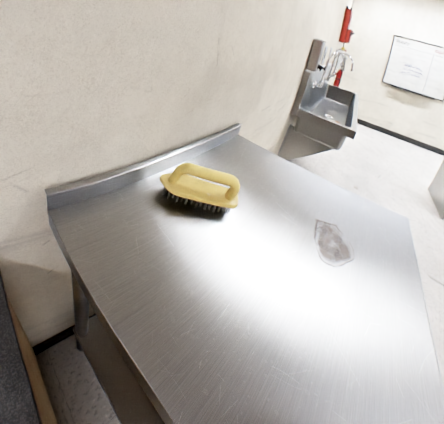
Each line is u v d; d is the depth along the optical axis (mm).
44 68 276
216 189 390
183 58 459
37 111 280
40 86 277
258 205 392
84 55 313
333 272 219
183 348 129
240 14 572
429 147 2301
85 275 201
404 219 303
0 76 237
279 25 789
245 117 778
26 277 298
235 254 271
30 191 288
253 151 615
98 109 349
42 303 336
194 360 117
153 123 447
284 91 1071
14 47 244
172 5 405
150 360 114
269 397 80
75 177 344
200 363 114
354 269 216
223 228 327
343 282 197
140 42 376
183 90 485
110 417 226
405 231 270
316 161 2052
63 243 240
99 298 175
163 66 426
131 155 426
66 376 305
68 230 265
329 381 83
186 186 388
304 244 285
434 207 1127
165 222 327
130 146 418
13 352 125
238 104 702
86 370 337
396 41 2962
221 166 524
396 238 259
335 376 86
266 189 446
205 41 496
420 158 2060
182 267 242
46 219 316
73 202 322
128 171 397
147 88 412
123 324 149
